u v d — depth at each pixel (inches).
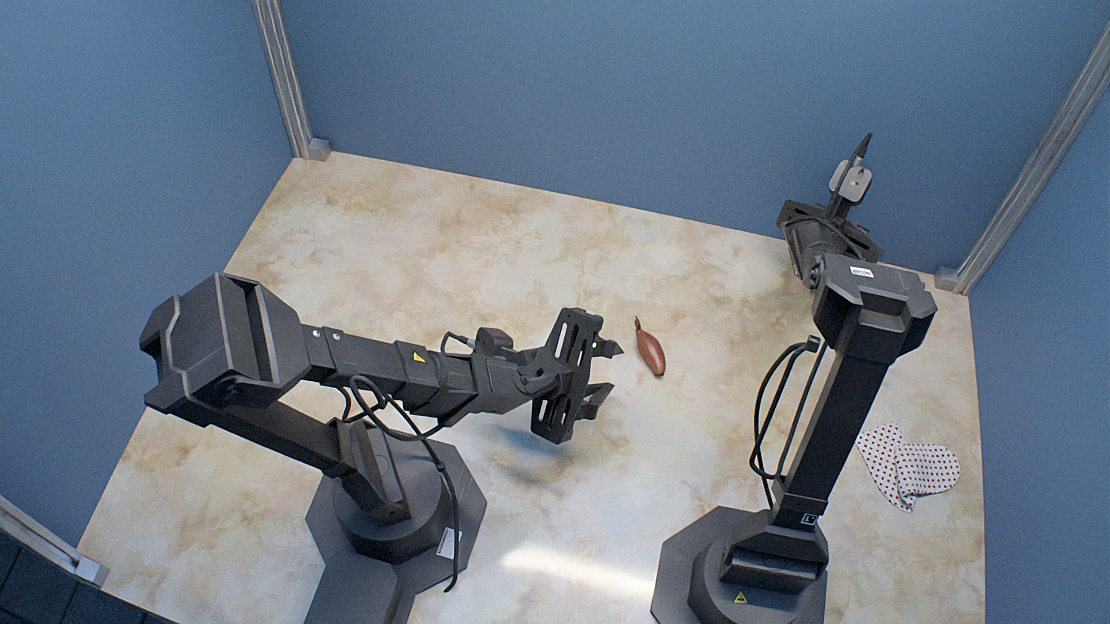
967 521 35.54
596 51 38.32
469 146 45.96
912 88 35.14
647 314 42.35
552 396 31.62
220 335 19.91
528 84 41.09
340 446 27.81
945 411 39.32
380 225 45.39
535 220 46.06
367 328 41.07
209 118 37.91
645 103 40.30
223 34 37.09
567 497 35.95
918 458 37.02
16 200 25.52
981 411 39.00
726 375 40.24
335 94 44.83
